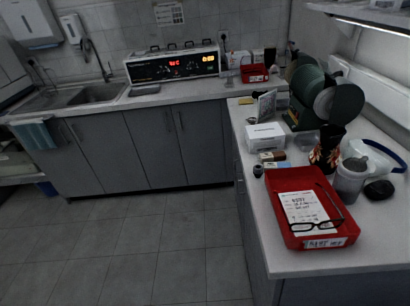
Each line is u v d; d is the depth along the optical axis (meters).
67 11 1.631
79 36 1.650
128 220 1.804
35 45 1.680
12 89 1.656
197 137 1.595
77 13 1.639
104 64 1.864
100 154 1.669
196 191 1.972
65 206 2.014
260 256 0.752
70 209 1.977
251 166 0.799
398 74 0.777
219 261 1.451
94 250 1.623
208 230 1.644
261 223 0.609
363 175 0.550
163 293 1.337
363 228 0.563
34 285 1.468
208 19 1.681
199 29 1.720
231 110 1.164
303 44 1.499
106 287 1.404
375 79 0.834
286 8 1.649
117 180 1.838
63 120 1.488
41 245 1.711
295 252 0.535
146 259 1.521
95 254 1.596
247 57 1.641
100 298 1.356
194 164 1.750
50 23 1.595
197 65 1.556
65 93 1.720
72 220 1.873
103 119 1.490
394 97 0.753
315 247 0.527
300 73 0.891
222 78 1.570
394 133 0.821
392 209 0.596
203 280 1.369
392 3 0.580
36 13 1.526
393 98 0.757
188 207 1.839
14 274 1.547
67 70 1.887
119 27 1.700
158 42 1.770
